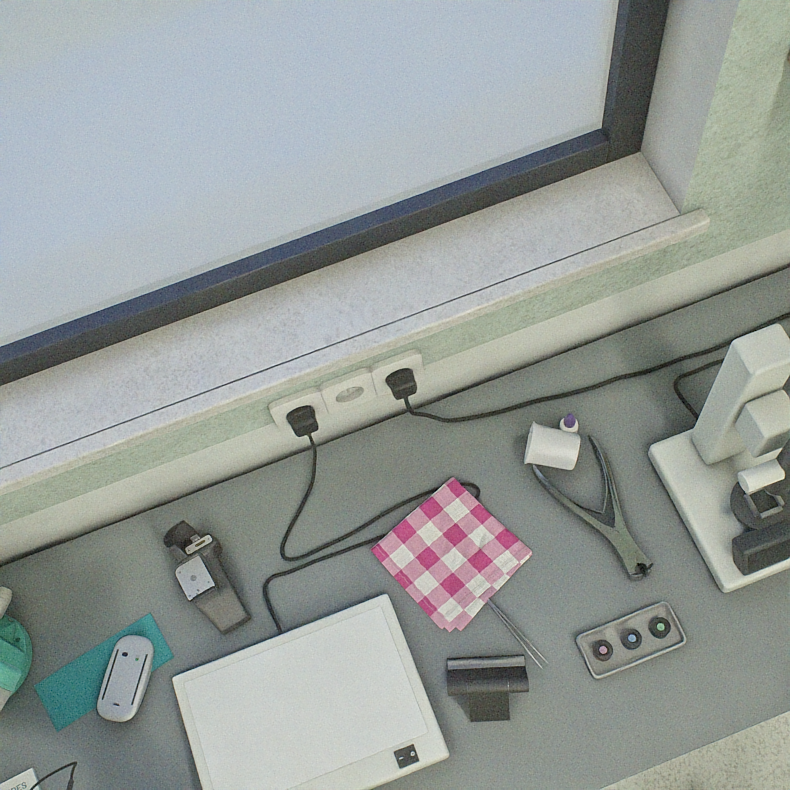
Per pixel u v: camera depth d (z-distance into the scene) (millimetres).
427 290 1297
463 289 1292
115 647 1377
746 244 1456
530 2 1080
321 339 1281
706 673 1313
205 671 1338
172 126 1049
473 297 1286
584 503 1422
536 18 1104
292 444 1490
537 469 1430
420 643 1362
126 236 1172
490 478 1450
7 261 1136
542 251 1305
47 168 1038
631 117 1282
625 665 1315
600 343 1523
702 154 1204
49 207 1087
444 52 1098
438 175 1284
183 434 1343
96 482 1372
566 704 1312
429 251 1321
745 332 1503
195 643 1390
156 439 1328
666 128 1254
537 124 1266
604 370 1504
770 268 1558
